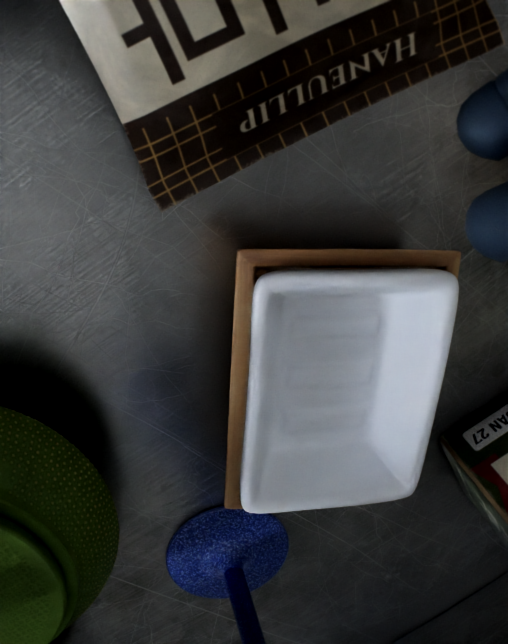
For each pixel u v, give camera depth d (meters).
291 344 0.290
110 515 0.291
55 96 0.247
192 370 0.313
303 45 0.221
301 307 0.283
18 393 0.303
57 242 0.275
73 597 0.273
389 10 0.218
